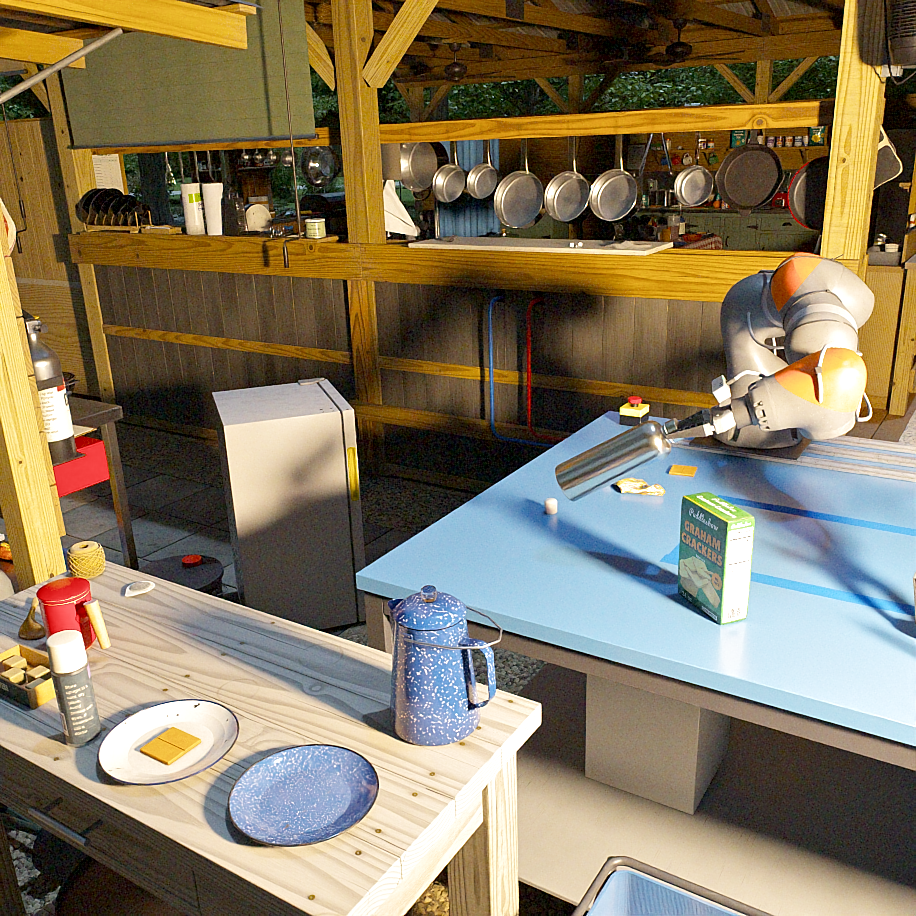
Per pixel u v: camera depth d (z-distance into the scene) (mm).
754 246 9939
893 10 2836
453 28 8802
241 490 3140
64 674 1307
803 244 9657
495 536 1996
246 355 5302
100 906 1755
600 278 3897
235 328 5284
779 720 1441
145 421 5997
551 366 4215
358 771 1255
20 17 2761
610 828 2069
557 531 2009
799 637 1554
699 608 1654
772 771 2232
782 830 2043
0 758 1378
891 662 1472
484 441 4554
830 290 1899
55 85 5481
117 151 5564
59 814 1420
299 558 3290
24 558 2303
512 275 4126
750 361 2367
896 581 1732
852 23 3143
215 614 1721
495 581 1793
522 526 2042
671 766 2089
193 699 1423
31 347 2275
